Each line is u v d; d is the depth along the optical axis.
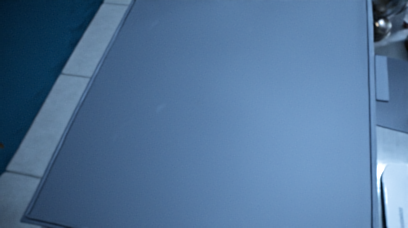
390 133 0.479
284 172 0.270
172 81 0.322
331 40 0.345
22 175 1.407
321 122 0.293
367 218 0.249
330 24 0.357
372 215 0.247
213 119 0.298
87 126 0.297
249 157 0.277
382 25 0.570
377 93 0.308
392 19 0.602
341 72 0.322
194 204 0.258
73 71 1.706
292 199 0.258
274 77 0.321
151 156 0.280
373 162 0.269
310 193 0.260
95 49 1.783
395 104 0.502
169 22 0.365
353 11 0.367
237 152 0.280
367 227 0.245
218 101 0.308
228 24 0.361
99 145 0.287
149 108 0.306
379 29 0.567
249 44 0.345
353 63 0.328
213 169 0.273
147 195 0.262
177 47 0.345
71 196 0.263
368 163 0.272
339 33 0.350
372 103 0.299
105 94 0.316
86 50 1.781
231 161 0.276
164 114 0.302
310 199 0.257
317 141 0.284
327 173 0.268
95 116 0.303
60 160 0.280
